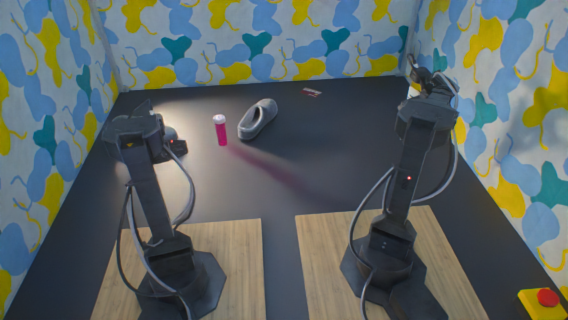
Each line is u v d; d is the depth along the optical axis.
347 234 1.018
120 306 0.867
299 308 0.870
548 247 0.921
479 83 1.162
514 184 1.031
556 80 0.861
